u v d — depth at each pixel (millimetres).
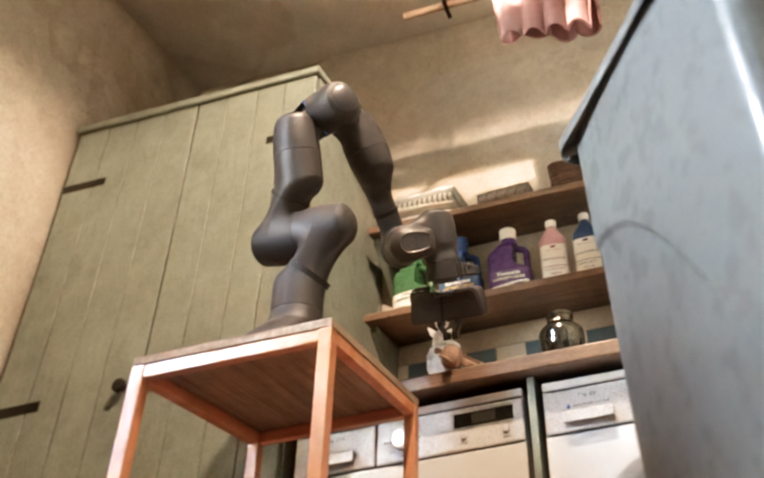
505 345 2692
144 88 3443
